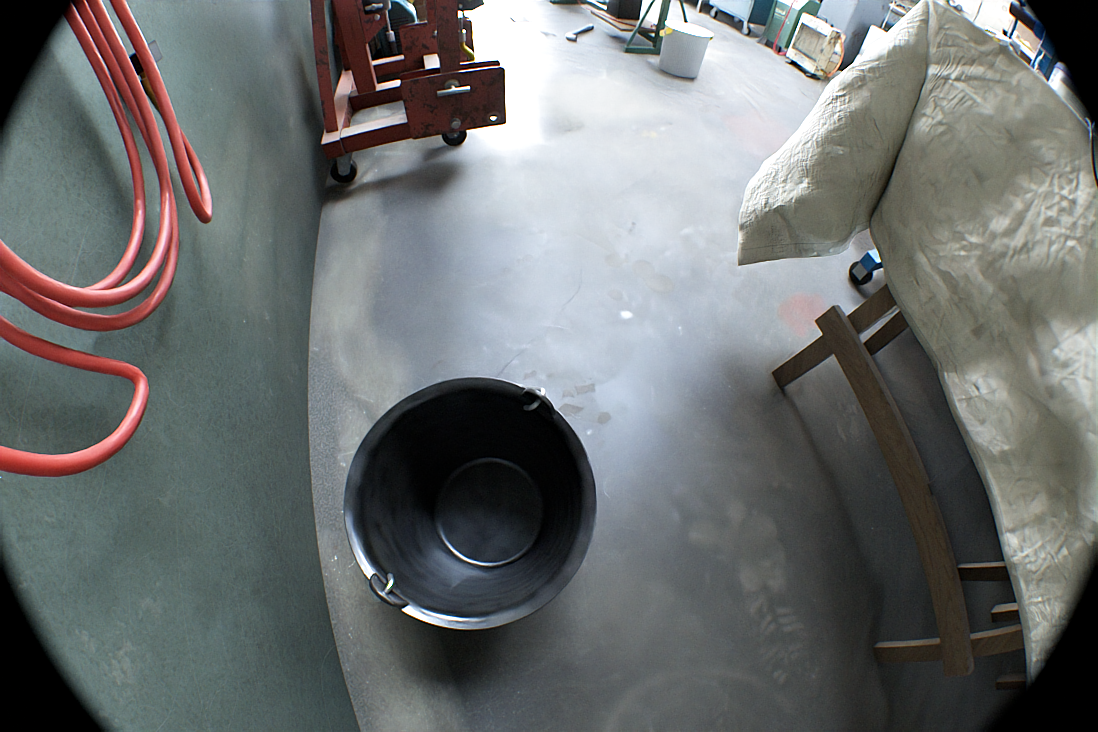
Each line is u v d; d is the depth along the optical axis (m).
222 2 0.414
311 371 0.763
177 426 0.334
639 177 1.154
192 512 0.317
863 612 0.534
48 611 0.080
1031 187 0.195
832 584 0.573
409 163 1.152
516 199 1.065
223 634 0.279
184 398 0.359
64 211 0.177
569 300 0.887
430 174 1.120
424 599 0.373
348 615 0.531
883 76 0.328
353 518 0.392
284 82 0.774
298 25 0.852
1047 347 0.203
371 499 0.439
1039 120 0.152
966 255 0.301
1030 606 0.158
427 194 1.067
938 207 0.328
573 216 1.037
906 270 0.402
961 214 0.298
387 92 1.106
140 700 0.122
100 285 0.207
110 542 0.185
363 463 0.430
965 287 0.308
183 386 0.361
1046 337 0.204
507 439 0.605
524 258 0.947
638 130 1.320
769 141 1.393
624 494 0.671
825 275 0.991
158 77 0.214
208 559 0.313
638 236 1.009
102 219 0.236
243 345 0.526
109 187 0.242
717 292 0.925
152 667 0.160
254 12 0.555
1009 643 0.214
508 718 0.463
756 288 0.941
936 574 0.396
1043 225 0.188
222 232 0.498
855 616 0.532
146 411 0.287
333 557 0.580
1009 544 0.221
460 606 0.381
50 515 0.125
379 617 0.536
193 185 0.301
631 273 0.939
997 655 0.379
